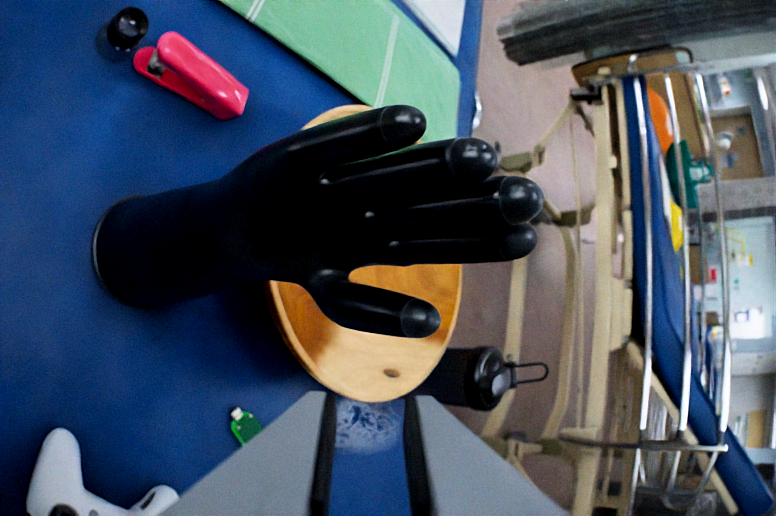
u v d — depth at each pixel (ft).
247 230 0.970
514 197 0.702
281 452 0.238
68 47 1.280
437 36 3.116
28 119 1.187
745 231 34.582
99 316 1.370
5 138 1.124
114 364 1.391
